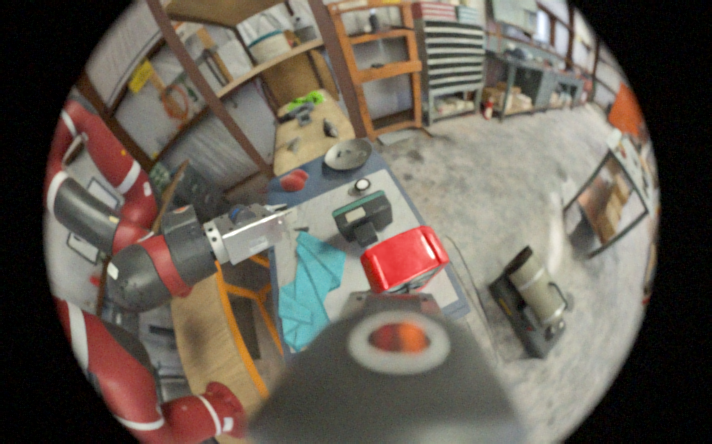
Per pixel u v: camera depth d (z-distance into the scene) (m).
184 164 1.392
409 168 1.645
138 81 0.519
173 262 0.143
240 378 0.298
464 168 1.481
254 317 1.259
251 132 1.806
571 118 1.381
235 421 0.200
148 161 1.280
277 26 0.954
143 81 0.565
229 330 0.390
